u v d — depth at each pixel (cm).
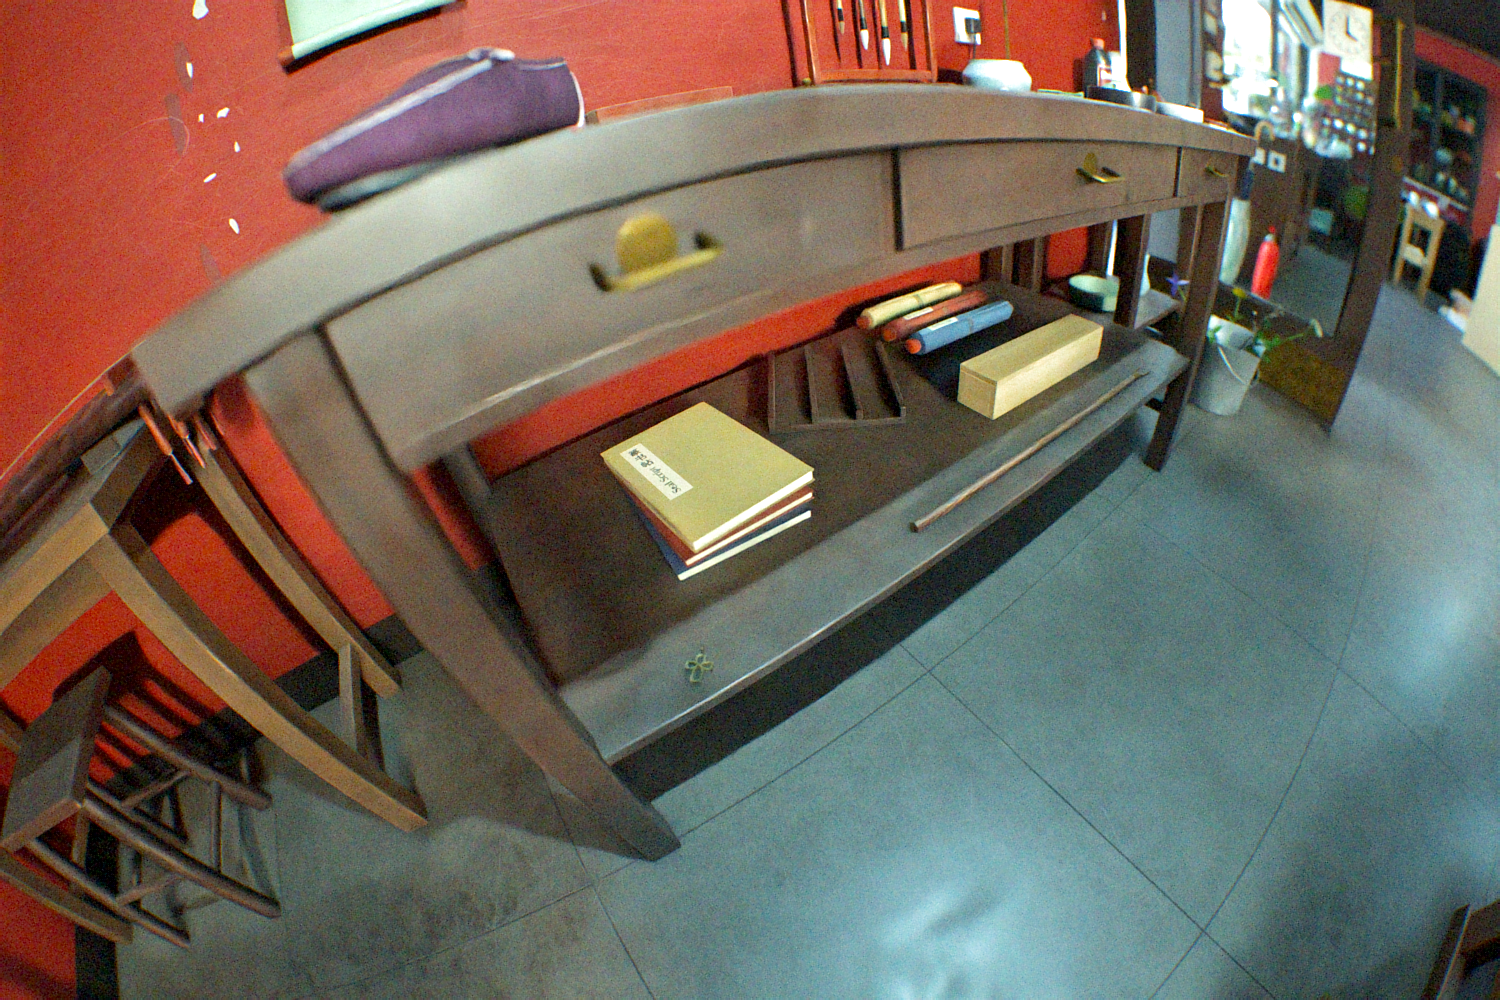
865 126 25.4
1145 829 56.6
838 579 61.9
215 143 38.9
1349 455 100.6
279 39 36.3
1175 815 56.5
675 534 67.5
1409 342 149.9
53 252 27.5
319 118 46.7
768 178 27.6
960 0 82.8
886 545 64.8
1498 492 70.9
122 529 30.8
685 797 73.4
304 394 20.2
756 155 23.6
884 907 57.8
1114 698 73.0
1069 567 94.0
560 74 31.3
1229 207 67.9
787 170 27.9
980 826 63.6
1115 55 100.6
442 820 71.9
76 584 27.0
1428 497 81.3
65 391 37.2
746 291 30.9
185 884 54.8
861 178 30.5
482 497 83.5
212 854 50.0
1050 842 59.4
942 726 76.2
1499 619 47.8
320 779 77.0
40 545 21.6
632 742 49.9
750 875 63.7
